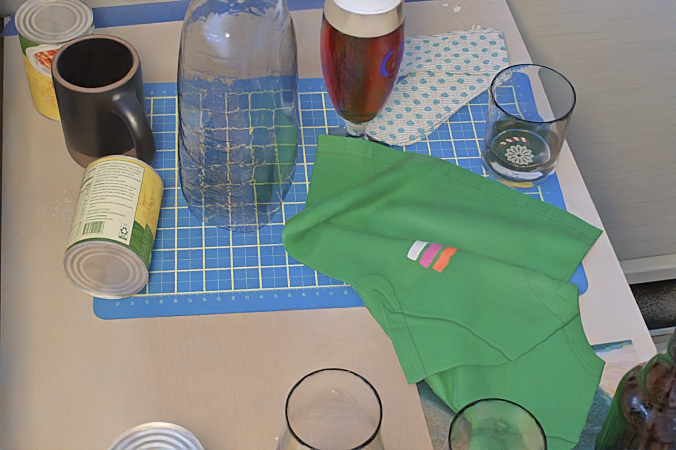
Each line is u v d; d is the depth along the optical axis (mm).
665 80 1540
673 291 2039
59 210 1074
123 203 981
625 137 1613
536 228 1072
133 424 929
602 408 959
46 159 1116
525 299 1021
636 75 1522
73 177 1102
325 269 1024
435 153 1142
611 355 995
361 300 1018
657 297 2028
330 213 1050
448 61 1215
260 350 982
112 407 938
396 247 1041
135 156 1095
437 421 943
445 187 1110
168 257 1039
